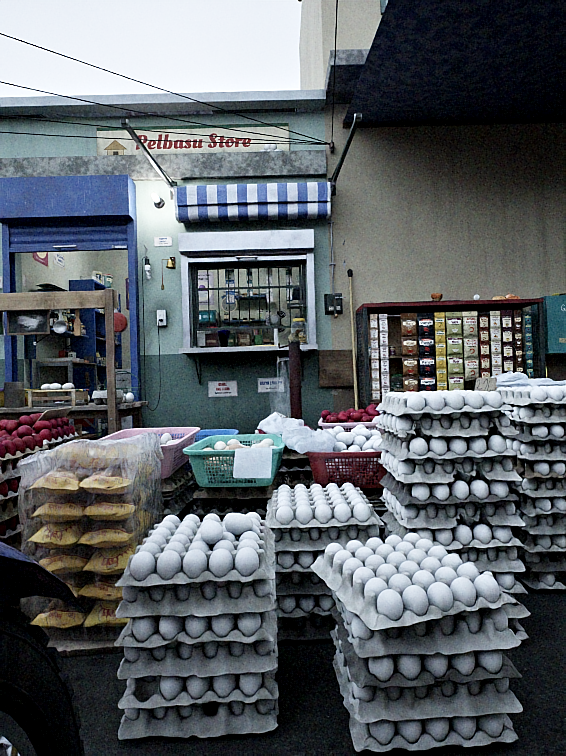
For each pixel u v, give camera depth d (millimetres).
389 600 780
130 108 3848
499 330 3655
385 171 3968
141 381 3924
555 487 1404
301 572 1194
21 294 2448
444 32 2526
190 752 829
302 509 1169
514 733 816
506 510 1165
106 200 3740
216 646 883
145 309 3933
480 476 1175
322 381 3884
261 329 4084
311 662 1084
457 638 823
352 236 3958
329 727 879
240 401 3930
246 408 3930
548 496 1383
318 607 1166
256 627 864
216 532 925
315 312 3946
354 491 1320
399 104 3431
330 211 3770
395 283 3956
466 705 816
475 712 810
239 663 869
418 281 3958
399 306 3614
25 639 320
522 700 936
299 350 2477
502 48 2632
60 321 2500
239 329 3953
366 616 797
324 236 3955
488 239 3968
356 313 3919
